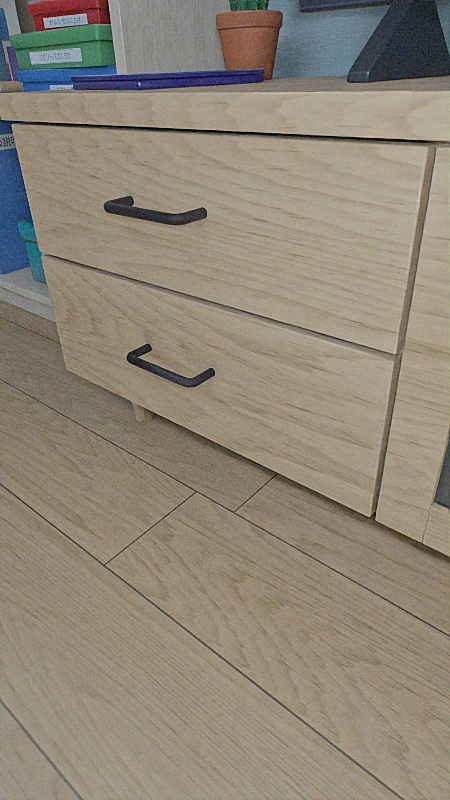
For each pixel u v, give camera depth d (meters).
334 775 0.396
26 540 0.607
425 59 0.529
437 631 0.493
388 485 0.457
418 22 0.494
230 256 0.461
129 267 0.559
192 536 0.604
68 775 0.402
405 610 0.513
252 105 0.380
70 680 0.465
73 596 0.540
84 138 0.517
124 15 0.660
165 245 0.508
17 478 0.702
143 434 0.777
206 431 0.597
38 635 0.504
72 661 0.480
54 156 0.560
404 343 0.406
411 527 0.461
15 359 0.997
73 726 0.432
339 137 0.733
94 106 0.484
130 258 0.551
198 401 0.582
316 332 0.448
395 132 0.325
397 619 0.505
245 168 0.412
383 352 0.413
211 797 0.387
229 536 0.602
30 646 0.494
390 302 0.381
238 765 0.404
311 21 0.800
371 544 0.585
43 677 0.468
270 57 0.706
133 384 0.654
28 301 1.177
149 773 0.402
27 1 1.145
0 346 1.047
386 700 0.442
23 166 0.605
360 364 0.421
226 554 0.580
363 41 0.765
